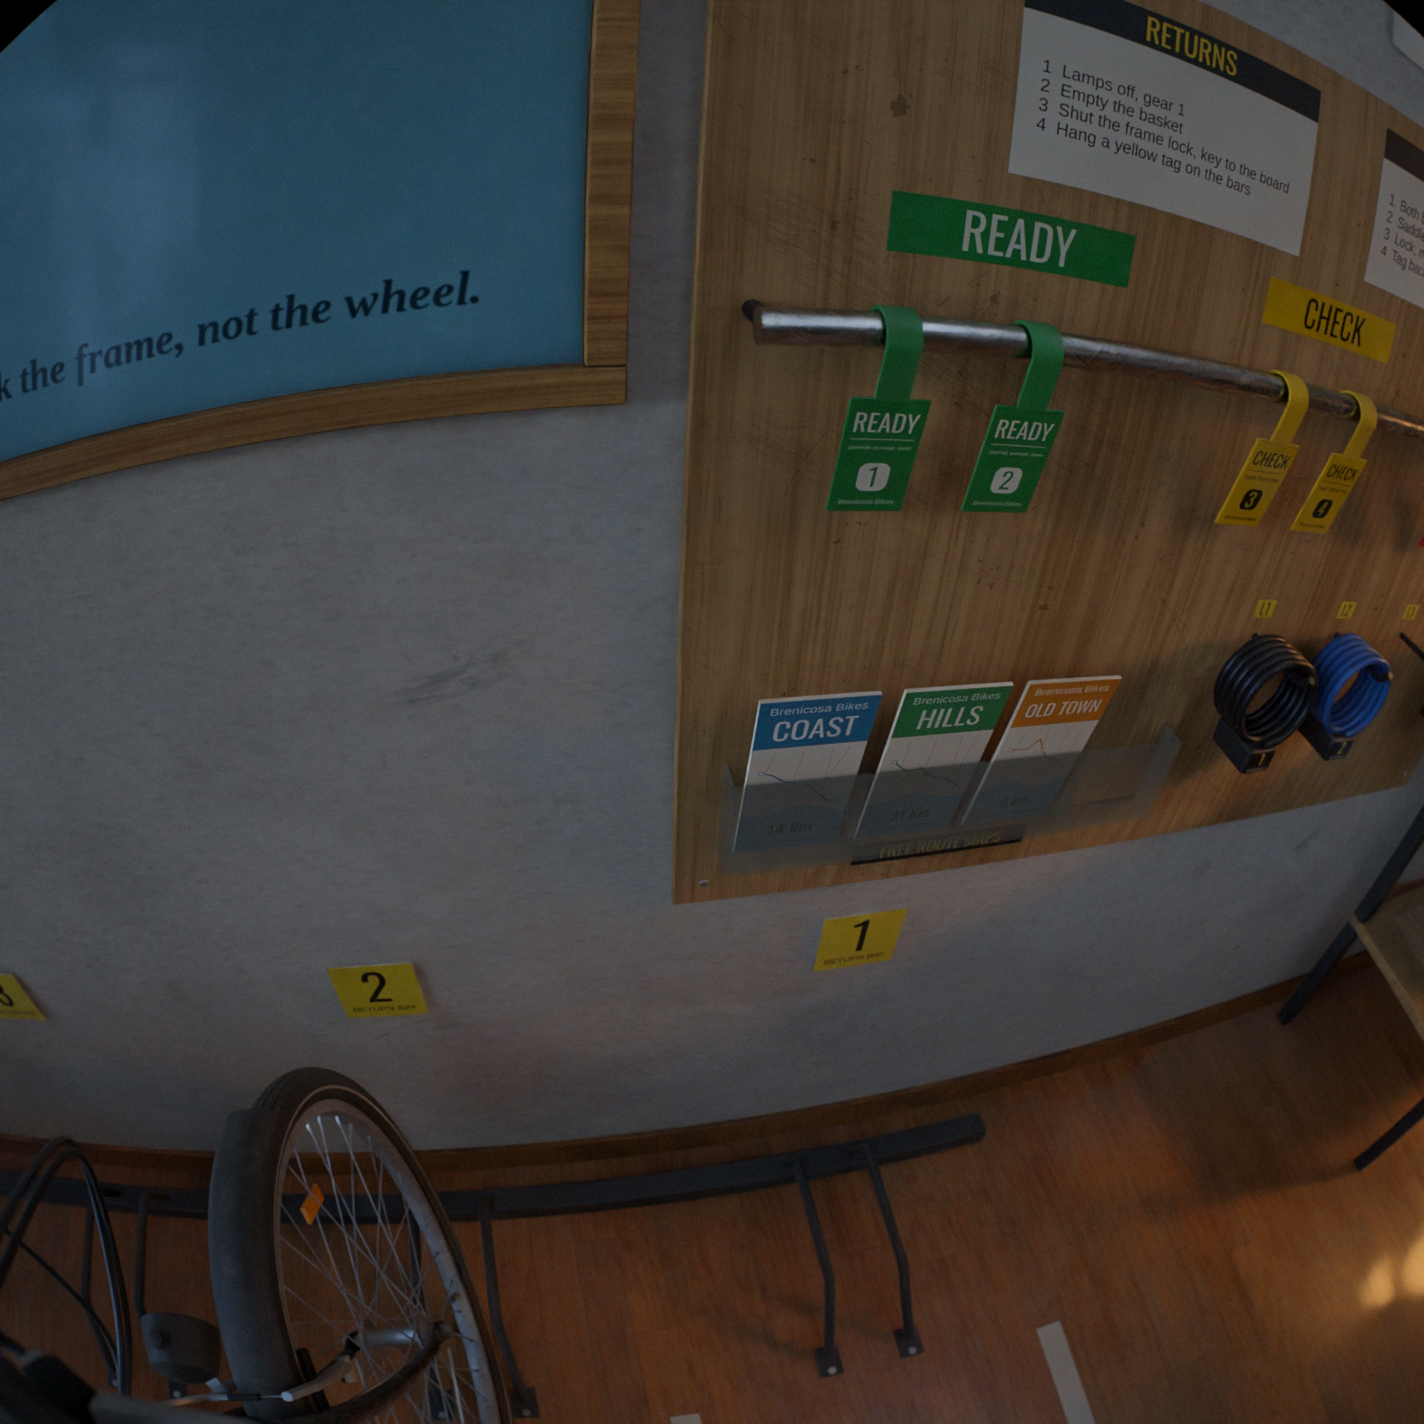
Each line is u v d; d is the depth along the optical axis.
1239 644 0.833
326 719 0.703
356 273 0.478
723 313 0.542
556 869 0.869
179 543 0.571
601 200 0.474
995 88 0.451
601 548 0.658
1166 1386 0.974
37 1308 0.895
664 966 1.005
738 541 0.659
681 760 0.788
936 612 0.736
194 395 0.499
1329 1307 1.023
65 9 0.272
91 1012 0.891
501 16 0.384
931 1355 1.059
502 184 0.463
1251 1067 1.429
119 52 0.316
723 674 0.736
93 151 0.358
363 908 0.855
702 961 1.012
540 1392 0.995
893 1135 1.314
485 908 0.887
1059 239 0.533
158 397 0.491
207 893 0.801
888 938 1.047
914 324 0.504
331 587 0.629
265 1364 0.492
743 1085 1.231
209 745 0.692
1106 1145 1.327
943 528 0.683
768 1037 1.153
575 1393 1.000
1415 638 0.896
